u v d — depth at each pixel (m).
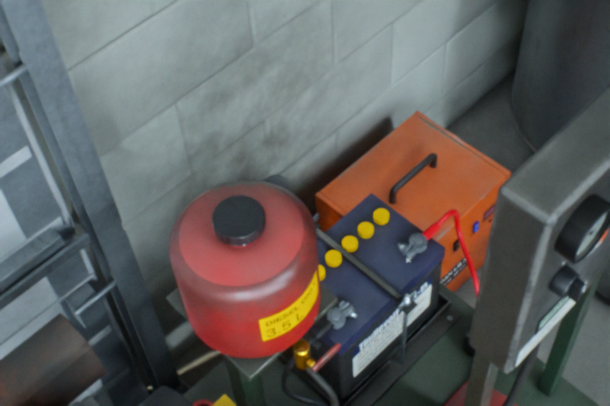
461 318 1.633
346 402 1.520
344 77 1.962
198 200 1.070
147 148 1.602
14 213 1.369
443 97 2.394
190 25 1.502
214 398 1.566
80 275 1.578
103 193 1.386
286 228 1.034
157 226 1.759
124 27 1.393
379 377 1.566
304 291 1.045
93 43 1.364
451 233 1.916
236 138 1.788
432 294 1.575
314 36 1.786
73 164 1.300
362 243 1.502
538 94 2.035
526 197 0.788
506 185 0.798
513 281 0.873
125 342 1.817
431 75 2.266
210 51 1.578
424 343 1.602
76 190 1.413
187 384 2.079
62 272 1.536
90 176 1.342
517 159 2.432
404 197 1.950
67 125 1.246
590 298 1.287
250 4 1.588
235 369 1.383
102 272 1.711
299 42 1.760
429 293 1.558
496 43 2.447
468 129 2.510
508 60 2.575
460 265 2.088
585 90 1.896
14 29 1.089
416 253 1.483
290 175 2.030
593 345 2.076
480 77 2.496
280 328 1.059
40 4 1.096
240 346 1.075
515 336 0.937
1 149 1.276
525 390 1.539
